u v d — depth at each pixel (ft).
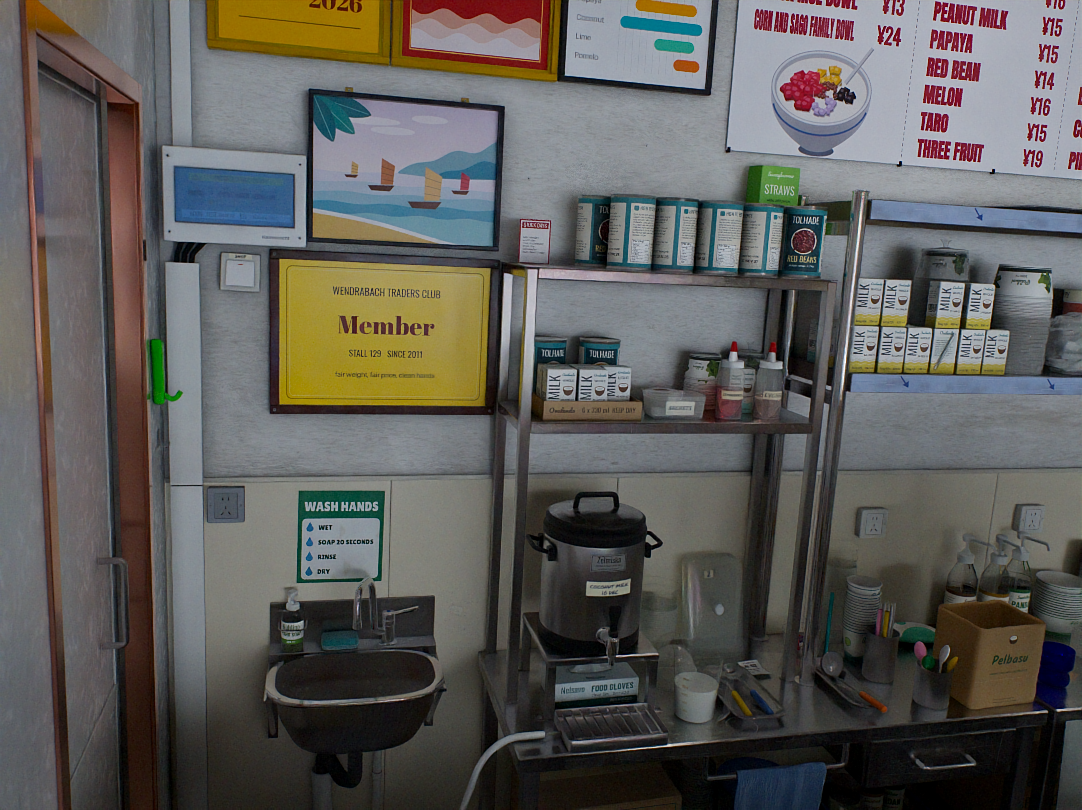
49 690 4.019
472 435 7.533
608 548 6.649
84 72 4.612
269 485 7.187
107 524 6.114
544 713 6.769
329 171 6.826
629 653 6.838
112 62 5.021
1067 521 9.161
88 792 5.659
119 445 6.109
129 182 5.826
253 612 7.346
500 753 8.119
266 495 7.196
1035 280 7.527
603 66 7.195
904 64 7.809
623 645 6.869
